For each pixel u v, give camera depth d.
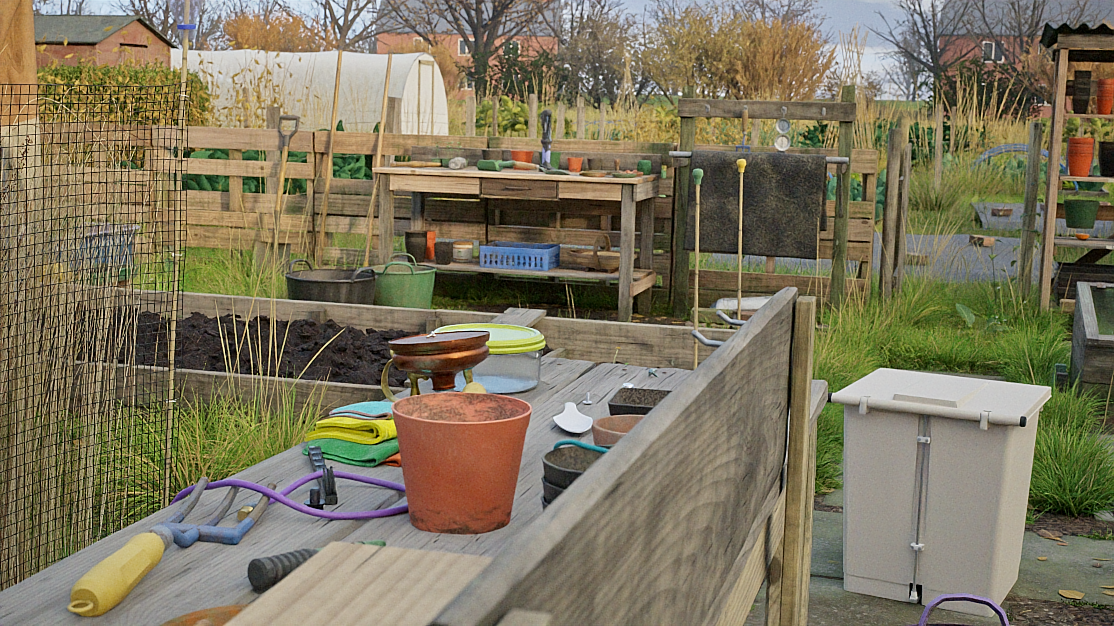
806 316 1.512
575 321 5.496
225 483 1.333
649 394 1.574
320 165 8.757
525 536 0.640
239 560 1.208
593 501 0.718
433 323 5.614
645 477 0.834
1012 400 3.483
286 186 13.109
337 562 0.842
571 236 8.349
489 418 1.379
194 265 8.959
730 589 1.240
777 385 1.427
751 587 1.471
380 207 7.989
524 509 1.378
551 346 5.537
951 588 3.461
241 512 1.307
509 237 8.457
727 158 7.576
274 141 8.800
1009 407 3.401
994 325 7.045
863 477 3.523
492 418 1.378
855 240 7.896
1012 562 3.595
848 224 7.894
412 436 1.281
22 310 2.617
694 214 7.660
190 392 4.797
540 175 7.678
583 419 1.735
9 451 2.737
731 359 1.125
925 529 3.469
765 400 1.348
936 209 15.545
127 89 16.945
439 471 1.276
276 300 5.844
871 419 3.490
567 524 0.674
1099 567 3.830
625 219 7.604
